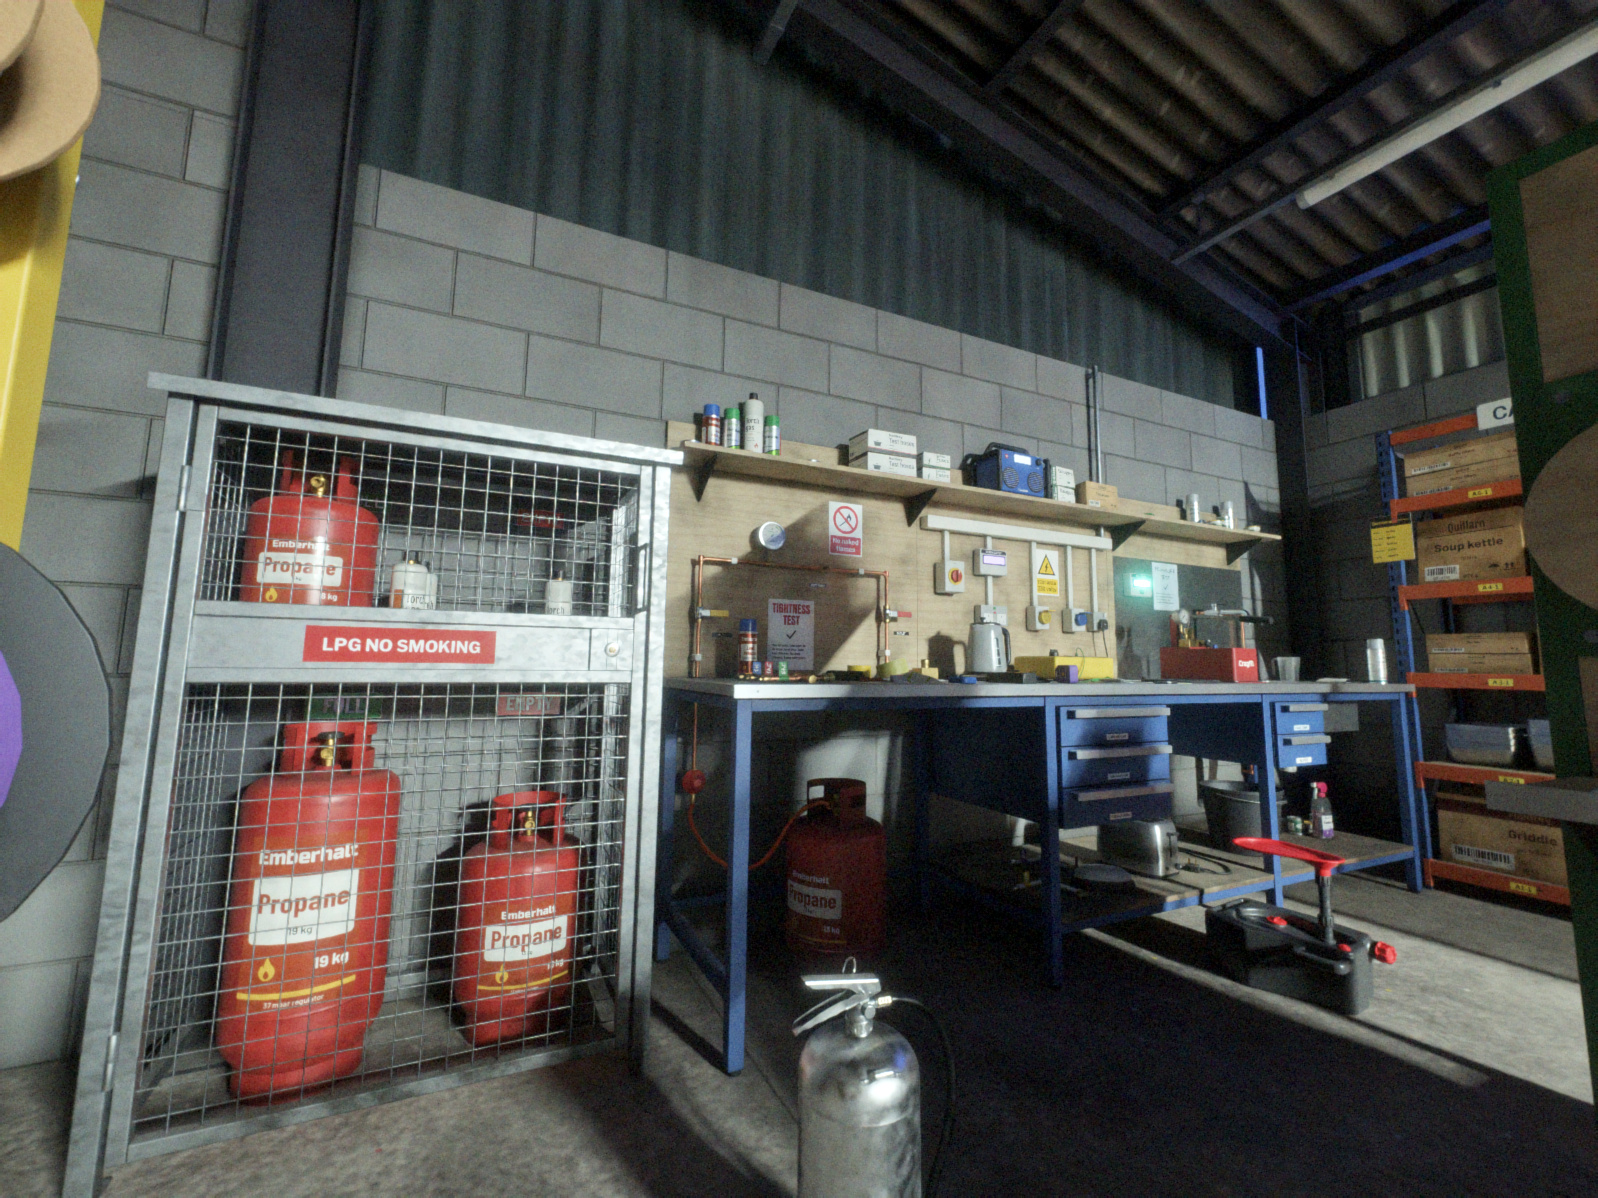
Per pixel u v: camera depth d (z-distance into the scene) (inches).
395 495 79.63
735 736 65.49
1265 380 176.44
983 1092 60.25
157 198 72.68
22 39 14.21
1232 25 109.95
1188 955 89.72
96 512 67.96
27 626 14.84
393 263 82.06
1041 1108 58.17
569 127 103.54
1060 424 129.78
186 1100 57.68
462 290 85.18
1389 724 140.98
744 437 96.63
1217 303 149.74
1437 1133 55.71
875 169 128.52
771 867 95.24
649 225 108.41
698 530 94.70
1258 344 159.88
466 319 85.04
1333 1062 65.62
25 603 14.86
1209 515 145.75
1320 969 76.72
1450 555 120.82
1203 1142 54.27
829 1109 36.38
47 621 14.99
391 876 65.46
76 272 69.17
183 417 52.45
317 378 74.61
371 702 75.42
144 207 72.12
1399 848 115.12
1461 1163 52.34
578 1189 48.55
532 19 102.31
